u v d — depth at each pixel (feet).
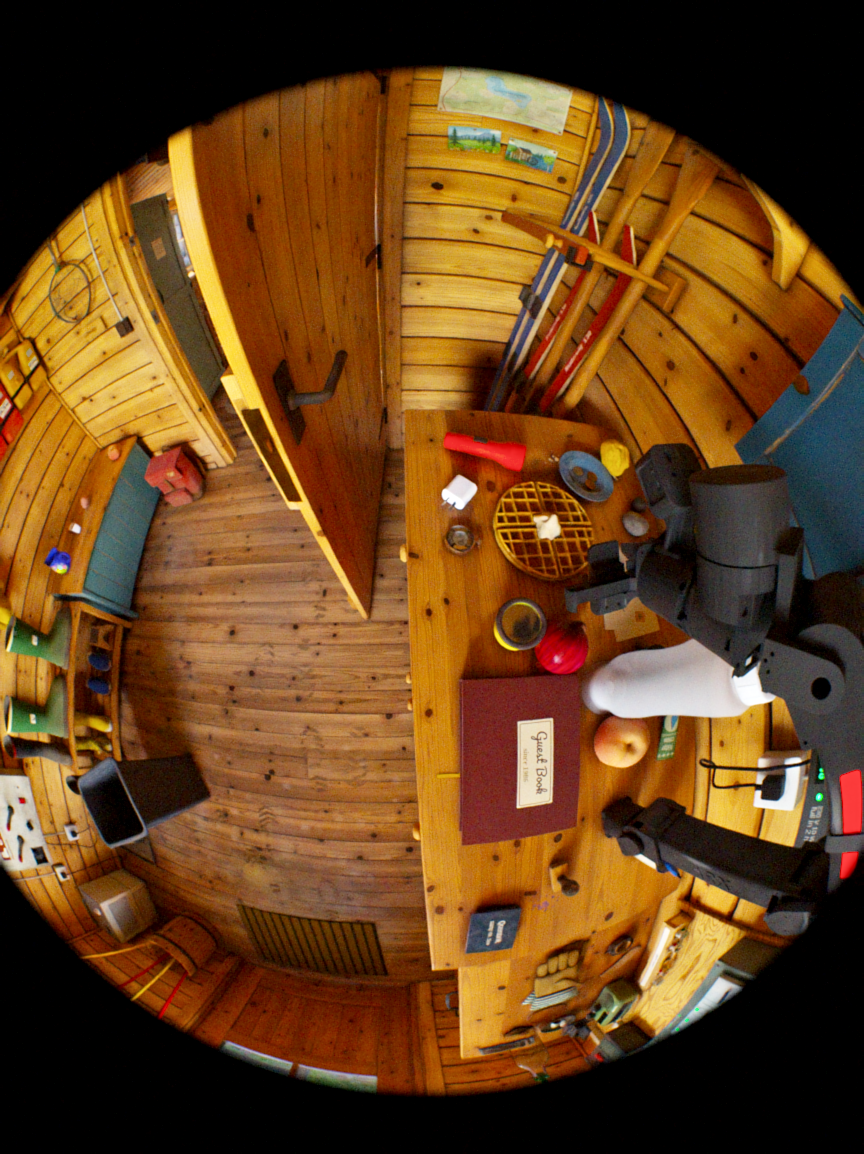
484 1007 0.664
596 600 0.765
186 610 4.080
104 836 1.412
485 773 1.138
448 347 3.414
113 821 1.740
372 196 1.308
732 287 0.542
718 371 0.985
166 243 1.790
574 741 1.193
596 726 1.297
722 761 1.044
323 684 3.921
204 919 2.123
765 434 0.646
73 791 1.793
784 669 0.255
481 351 3.472
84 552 2.709
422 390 4.133
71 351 1.450
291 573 4.402
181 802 2.500
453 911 0.944
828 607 0.193
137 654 3.734
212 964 1.343
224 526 4.601
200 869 2.624
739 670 0.391
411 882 3.018
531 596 1.499
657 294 1.071
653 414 1.616
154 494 4.327
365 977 2.123
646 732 1.056
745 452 0.780
